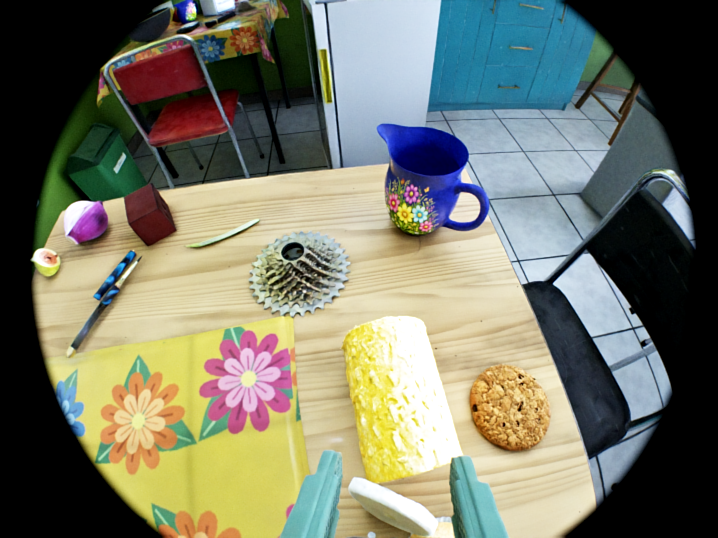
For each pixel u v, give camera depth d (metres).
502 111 2.028
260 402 0.296
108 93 1.172
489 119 1.962
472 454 0.266
